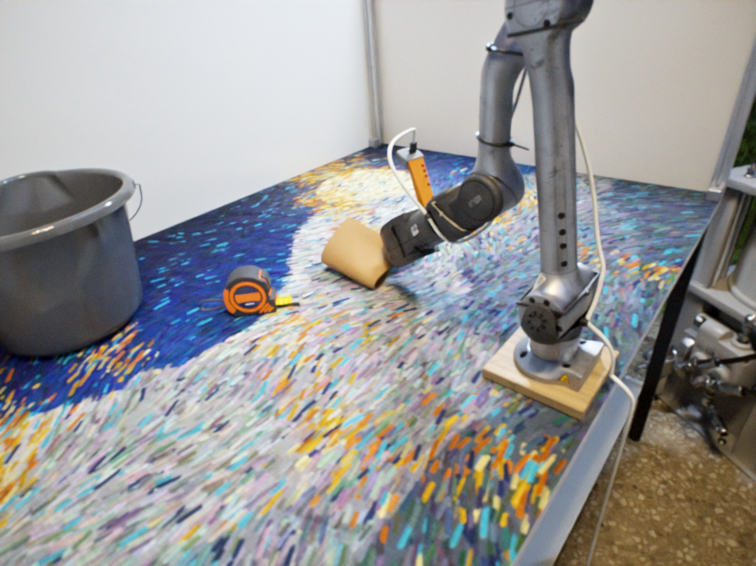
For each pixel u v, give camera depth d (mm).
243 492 563
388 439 614
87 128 1056
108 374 768
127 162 1141
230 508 547
